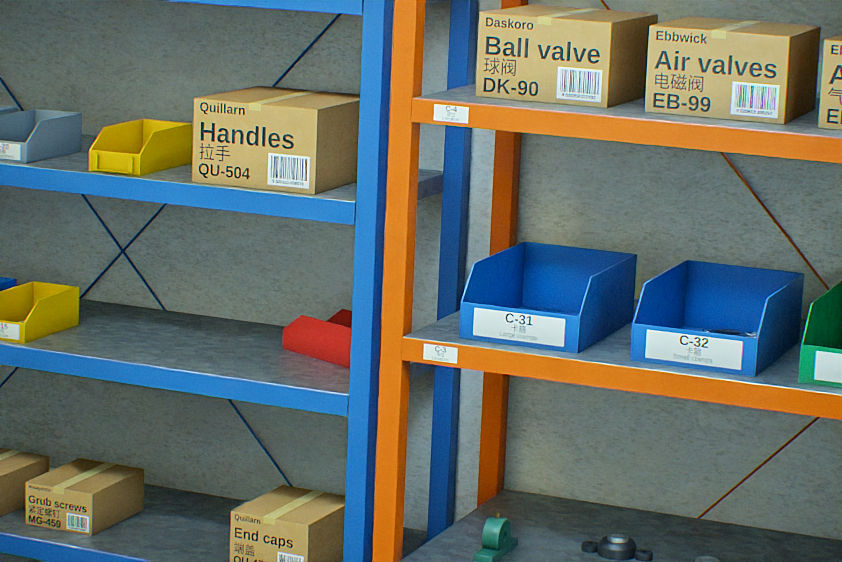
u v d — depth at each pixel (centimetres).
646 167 415.3
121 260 462.1
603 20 368.6
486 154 427.2
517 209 424.3
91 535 430.4
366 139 386.8
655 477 424.5
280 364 416.0
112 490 435.8
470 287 381.0
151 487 464.1
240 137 398.3
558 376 369.1
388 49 385.1
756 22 379.7
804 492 413.6
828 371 355.6
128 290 462.6
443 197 426.1
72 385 471.7
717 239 412.3
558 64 370.1
